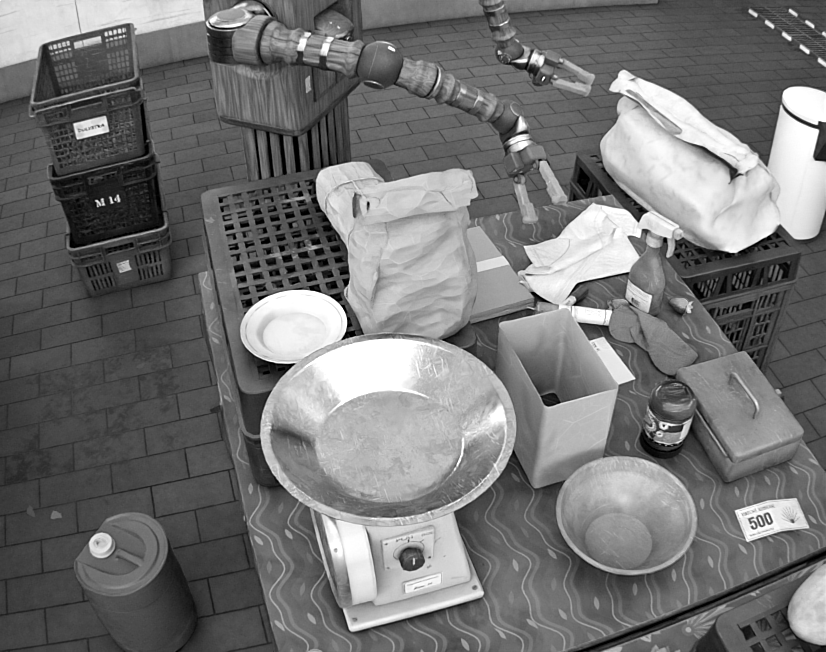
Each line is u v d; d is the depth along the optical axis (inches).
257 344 53.17
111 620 77.73
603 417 53.52
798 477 55.87
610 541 52.85
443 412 46.63
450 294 51.58
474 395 46.06
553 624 48.88
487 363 65.15
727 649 42.78
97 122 109.24
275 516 55.24
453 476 43.20
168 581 78.31
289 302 56.04
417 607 49.09
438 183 47.53
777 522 52.63
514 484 56.78
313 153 79.86
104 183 115.39
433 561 47.75
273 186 67.39
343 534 44.09
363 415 46.65
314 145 79.46
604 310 67.18
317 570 52.15
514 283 70.45
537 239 76.38
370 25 197.08
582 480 53.48
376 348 48.25
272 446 42.85
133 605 75.76
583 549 51.69
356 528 44.25
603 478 54.04
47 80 118.97
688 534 49.45
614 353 65.48
